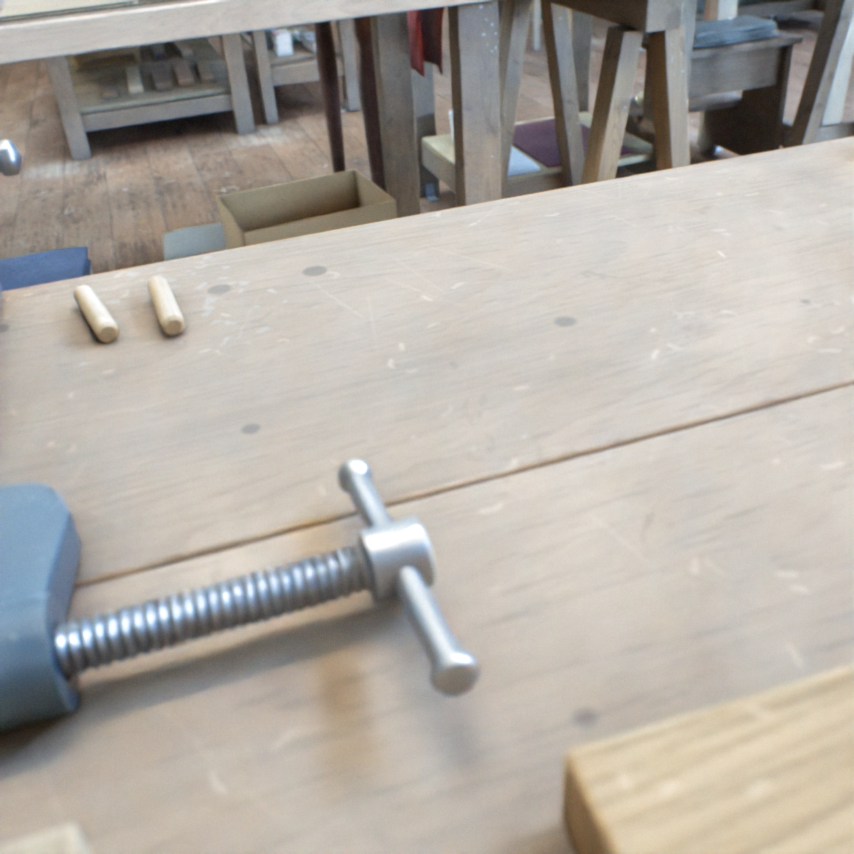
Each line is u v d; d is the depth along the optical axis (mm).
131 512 232
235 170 3257
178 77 3724
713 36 2505
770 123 2729
